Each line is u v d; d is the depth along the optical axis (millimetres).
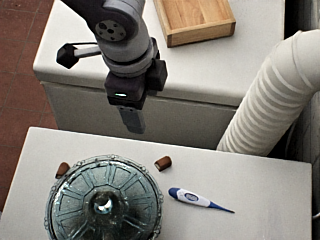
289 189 996
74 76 1112
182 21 1176
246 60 1145
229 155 1025
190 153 1023
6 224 931
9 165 1883
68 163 998
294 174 1013
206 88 1104
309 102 1225
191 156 1020
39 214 944
